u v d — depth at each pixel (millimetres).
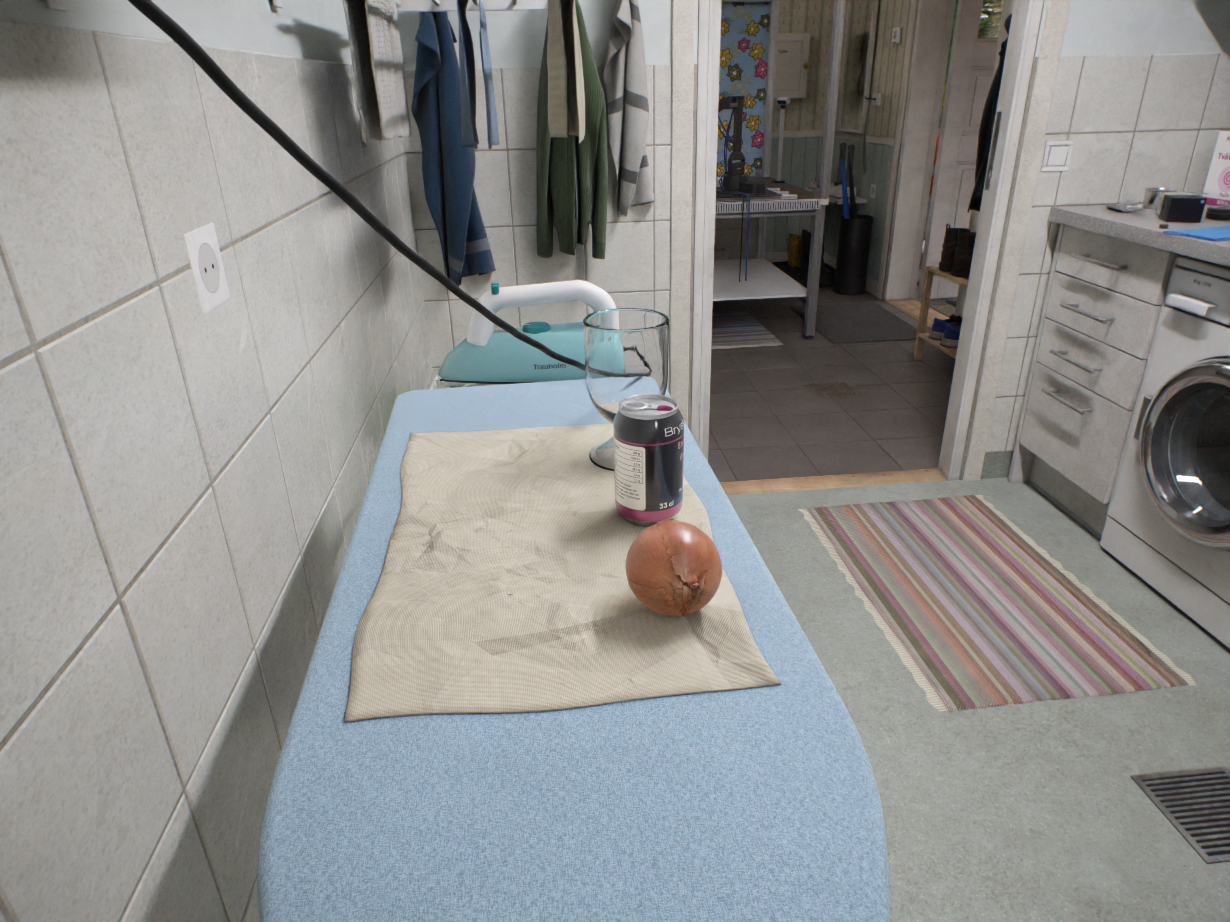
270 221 1037
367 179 1656
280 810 475
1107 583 2208
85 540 585
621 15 1991
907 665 1915
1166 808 1524
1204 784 1576
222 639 811
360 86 1247
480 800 479
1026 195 2389
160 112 746
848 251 5124
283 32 1156
